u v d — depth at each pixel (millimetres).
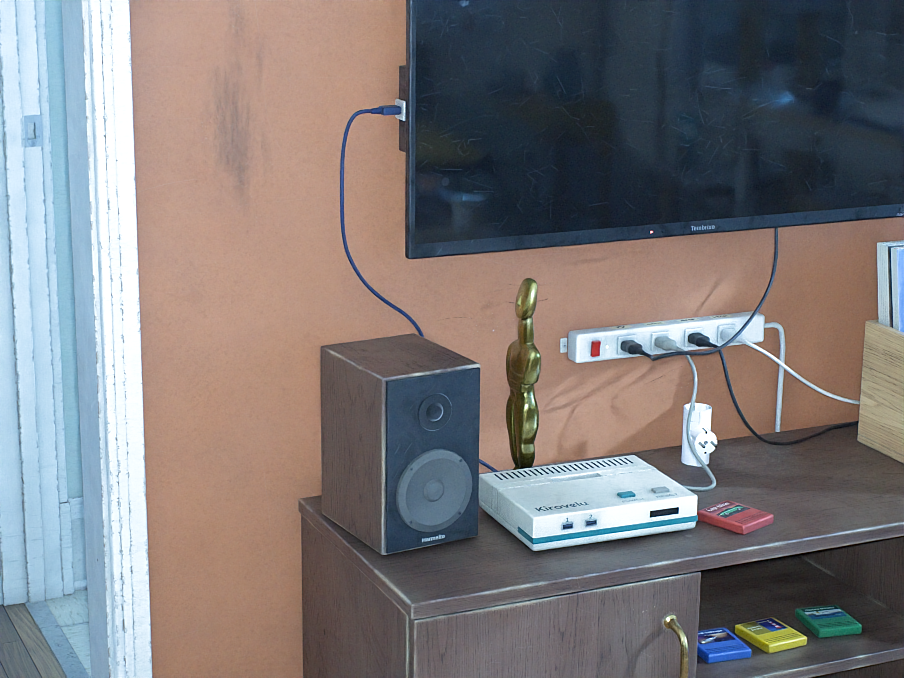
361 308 2710
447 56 2590
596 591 2454
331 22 2585
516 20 2620
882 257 2916
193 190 2562
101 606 2689
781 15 2798
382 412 2434
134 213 2515
